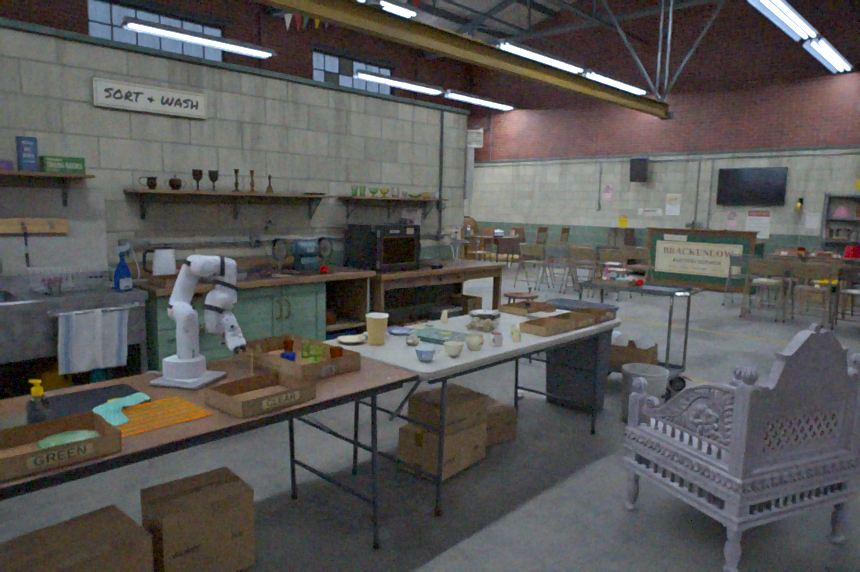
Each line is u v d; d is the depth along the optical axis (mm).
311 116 5018
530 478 3231
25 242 3587
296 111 4910
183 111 4225
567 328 3426
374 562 2446
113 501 2893
